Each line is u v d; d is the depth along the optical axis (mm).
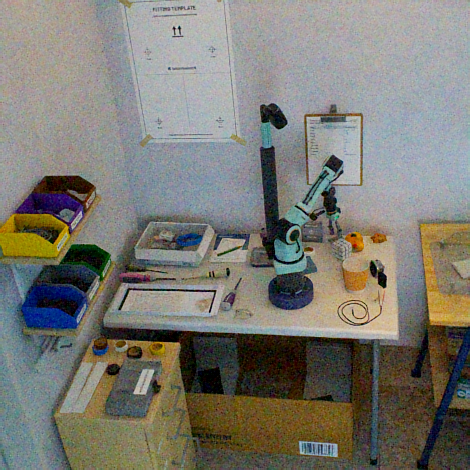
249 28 2576
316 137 2747
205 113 2791
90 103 2597
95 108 2646
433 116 2633
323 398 3000
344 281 2596
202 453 2953
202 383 3147
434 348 2874
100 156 2702
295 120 2741
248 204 2989
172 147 2904
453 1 2400
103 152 2732
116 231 2886
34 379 2188
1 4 1960
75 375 2414
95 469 2376
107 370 2401
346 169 2795
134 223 3108
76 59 2467
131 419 2215
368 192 2856
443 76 2545
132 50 2701
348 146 2741
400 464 2811
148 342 2526
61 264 2225
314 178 2846
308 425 2766
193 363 3343
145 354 2472
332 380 3197
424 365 3270
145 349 2495
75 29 2455
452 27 2447
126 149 2948
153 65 2719
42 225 2000
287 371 3317
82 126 2528
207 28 2602
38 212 1996
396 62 2548
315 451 2863
